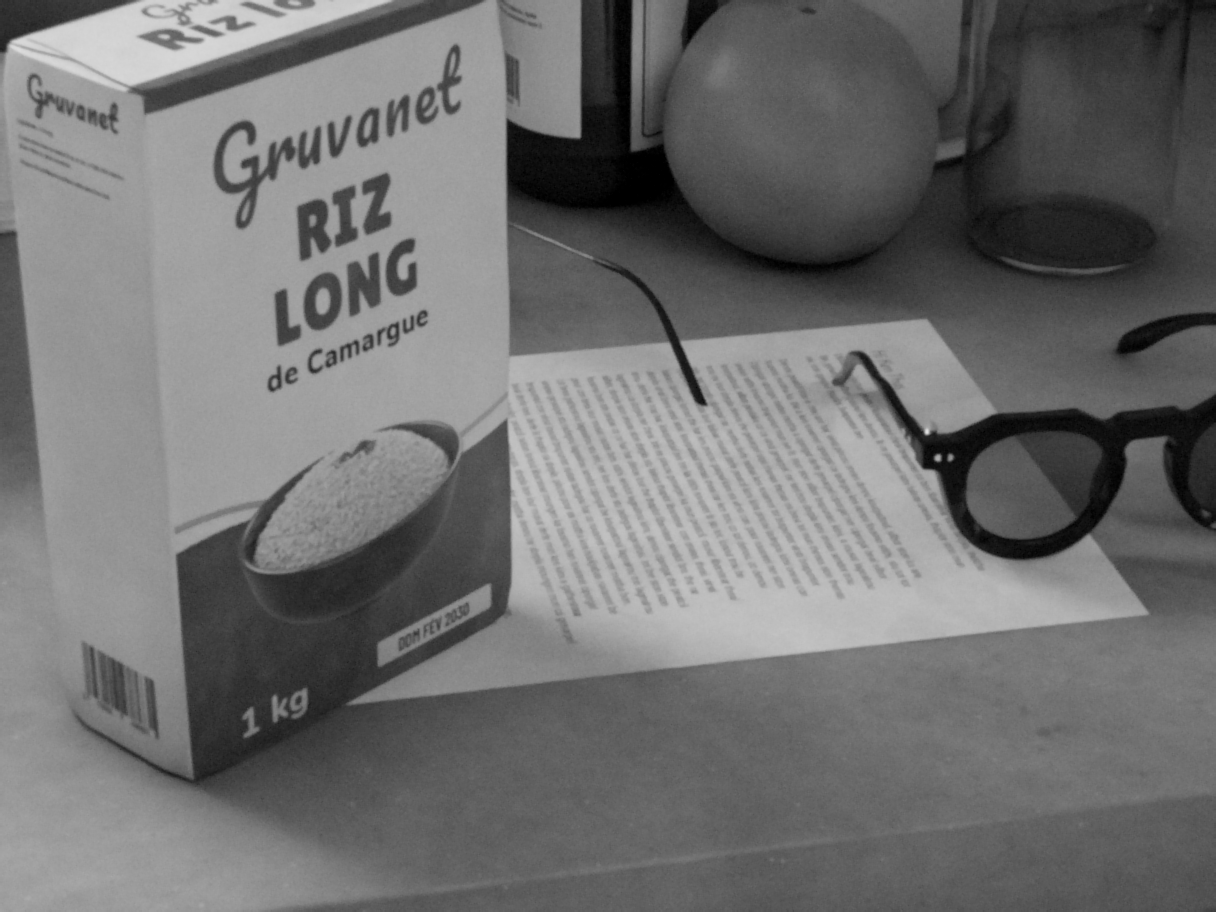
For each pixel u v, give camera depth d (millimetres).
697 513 904
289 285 733
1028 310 1041
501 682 816
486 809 761
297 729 792
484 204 780
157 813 759
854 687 815
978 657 830
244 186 711
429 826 754
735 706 806
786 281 1062
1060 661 828
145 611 753
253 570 758
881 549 885
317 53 716
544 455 939
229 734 772
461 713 802
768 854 748
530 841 748
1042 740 792
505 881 734
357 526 783
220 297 717
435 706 805
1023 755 785
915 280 1064
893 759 783
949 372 995
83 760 781
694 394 971
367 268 753
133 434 728
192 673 754
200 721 763
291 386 745
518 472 928
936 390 982
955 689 815
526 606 853
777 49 1026
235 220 713
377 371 769
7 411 965
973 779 775
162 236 697
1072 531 879
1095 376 993
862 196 1032
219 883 731
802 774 776
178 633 747
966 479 863
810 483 923
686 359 970
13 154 723
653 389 982
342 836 750
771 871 750
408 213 758
